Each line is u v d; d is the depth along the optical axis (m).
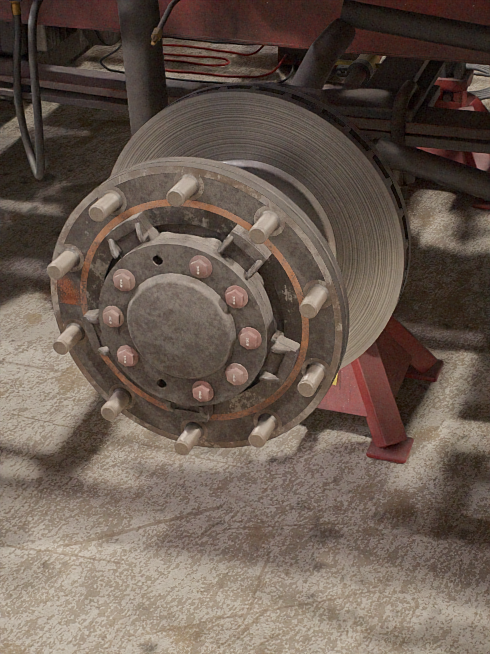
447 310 2.696
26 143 2.414
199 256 1.484
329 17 2.162
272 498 2.176
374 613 1.937
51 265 1.549
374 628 1.910
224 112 1.674
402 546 2.065
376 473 2.228
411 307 2.710
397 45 2.148
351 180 1.657
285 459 2.268
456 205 3.122
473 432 2.324
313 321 1.517
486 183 2.054
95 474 2.244
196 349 1.527
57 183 3.285
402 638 1.892
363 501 2.164
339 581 1.998
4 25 2.595
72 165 3.379
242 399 1.598
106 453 2.296
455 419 2.360
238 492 2.192
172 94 2.291
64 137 3.542
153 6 2.068
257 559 2.046
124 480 2.228
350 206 1.674
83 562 2.050
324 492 2.187
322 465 2.251
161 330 1.531
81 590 1.995
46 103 3.763
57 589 1.998
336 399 2.294
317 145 1.652
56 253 1.594
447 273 2.832
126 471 2.250
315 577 2.007
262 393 1.585
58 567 2.041
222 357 1.525
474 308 2.700
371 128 2.189
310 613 1.940
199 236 1.523
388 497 2.172
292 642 1.890
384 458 2.253
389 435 2.250
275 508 2.154
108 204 1.505
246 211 1.482
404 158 2.077
